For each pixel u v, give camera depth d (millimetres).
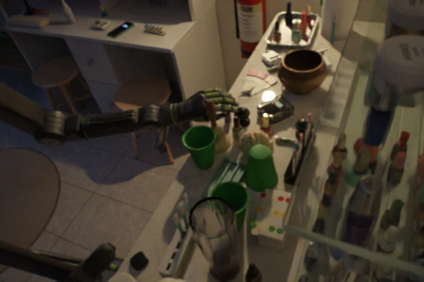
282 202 756
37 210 2003
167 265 708
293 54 1066
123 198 1982
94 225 1884
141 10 1938
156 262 751
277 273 699
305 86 991
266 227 720
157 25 1792
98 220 1902
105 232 1844
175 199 857
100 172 2144
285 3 1770
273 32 1312
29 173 2216
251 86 1098
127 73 2081
